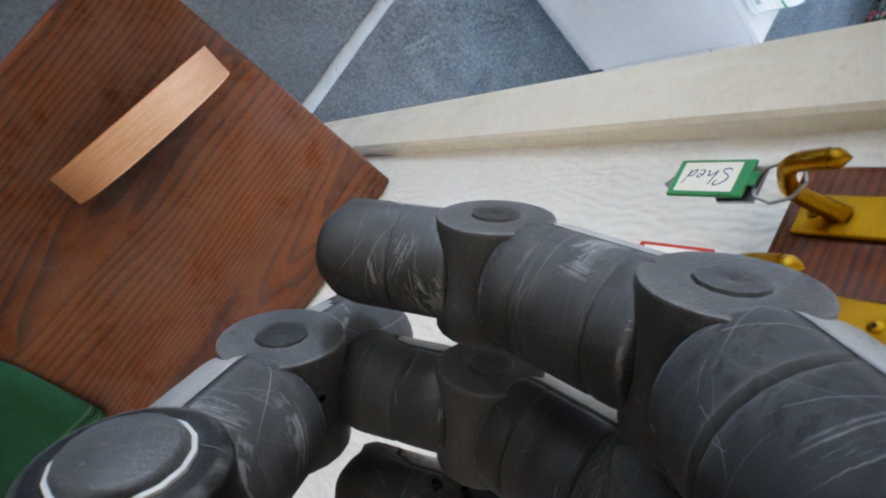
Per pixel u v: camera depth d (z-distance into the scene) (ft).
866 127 0.953
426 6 5.165
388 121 2.405
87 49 1.593
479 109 1.871
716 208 1.075
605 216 1.268
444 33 5.296
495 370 0.363
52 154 1.575
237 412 0.313
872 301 0.750
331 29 4.714
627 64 5.958
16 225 1.549
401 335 0.420
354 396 0.382
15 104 1.520
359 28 4.834
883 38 0.991
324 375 0.372
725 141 1.153
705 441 0.186
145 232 1.720
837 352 0.180
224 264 1.854
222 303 1.864
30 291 1.582
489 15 5.544
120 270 1.695
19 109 1.526
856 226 0.809
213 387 0.327
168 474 0.255
